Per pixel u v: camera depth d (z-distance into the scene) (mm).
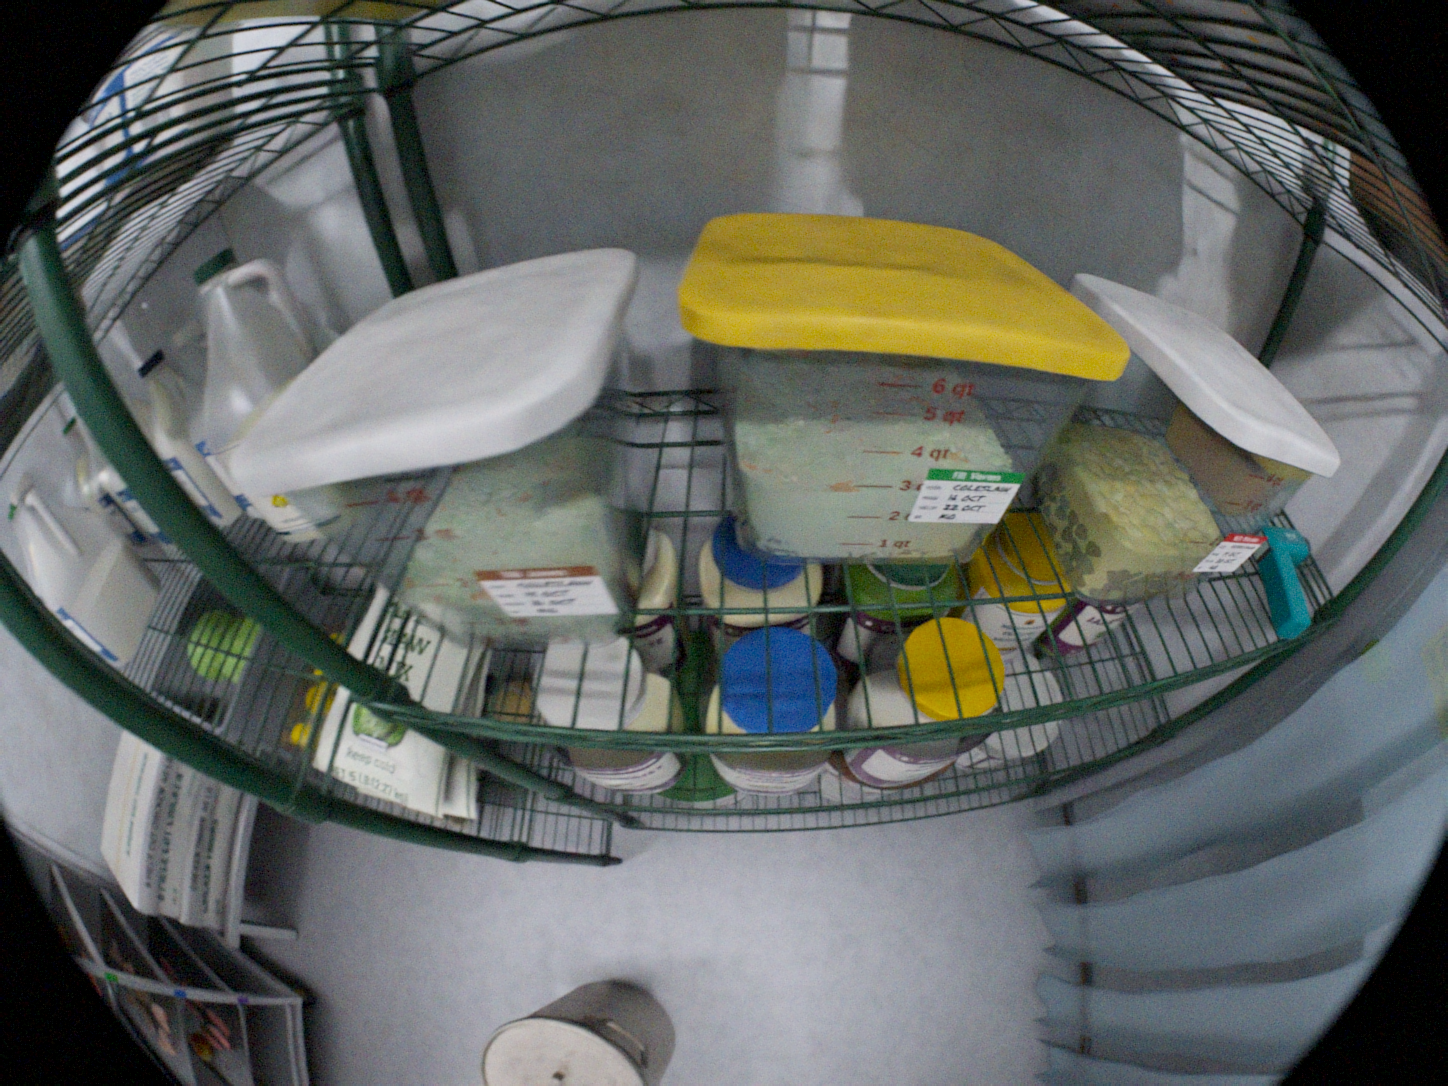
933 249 245
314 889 786
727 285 189
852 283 190
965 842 952
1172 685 251
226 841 586
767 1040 657
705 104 267
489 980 726
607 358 156
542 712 398
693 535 691
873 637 556
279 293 226
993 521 261
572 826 1037
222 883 499
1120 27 88
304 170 236
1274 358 304
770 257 219
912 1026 639
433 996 658
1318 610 251
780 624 527
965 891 865
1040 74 199
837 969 775
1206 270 292
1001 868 887
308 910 730
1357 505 202
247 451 127
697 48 226
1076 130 231
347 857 887
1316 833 190
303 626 198
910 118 263
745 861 979
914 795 1057
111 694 76
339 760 453
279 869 791
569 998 610
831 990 738
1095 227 303
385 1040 507
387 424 121
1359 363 159
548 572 197
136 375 332
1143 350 172
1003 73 209
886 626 529
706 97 262
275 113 168
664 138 290
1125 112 196
